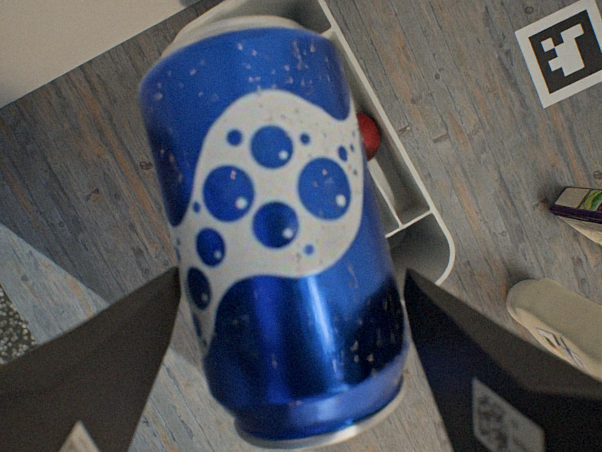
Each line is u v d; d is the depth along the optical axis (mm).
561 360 79
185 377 388
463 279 372
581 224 335
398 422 393
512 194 360
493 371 80
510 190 360
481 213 363
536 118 350
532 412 70
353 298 104
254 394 103
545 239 366
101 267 373
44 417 68
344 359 102
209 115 102
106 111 353
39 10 255
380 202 293
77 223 367
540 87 346
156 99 109
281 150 101
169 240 369
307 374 100
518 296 355
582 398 59
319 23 268
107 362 85
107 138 356
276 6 278
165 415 394
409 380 386
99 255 371
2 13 242
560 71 344
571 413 61
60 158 359
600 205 304
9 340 1146
